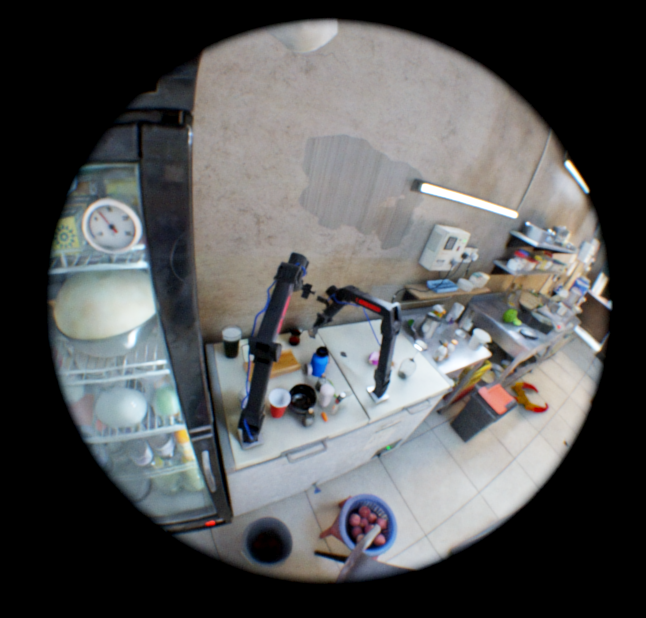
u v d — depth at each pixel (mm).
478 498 1582
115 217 236
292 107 819
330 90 832
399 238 1434
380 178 1145
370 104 920
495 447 1986
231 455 798
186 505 947
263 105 778
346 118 919
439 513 1468
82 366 602
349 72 815
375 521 1179
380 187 1174
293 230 1116
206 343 1275
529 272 2101
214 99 705
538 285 3115
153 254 274
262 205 990
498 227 1833
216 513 959
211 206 905
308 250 1214
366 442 1279
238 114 763
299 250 1191
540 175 1693
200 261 1011
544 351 3062
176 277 303
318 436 933
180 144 224
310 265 1272
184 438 738
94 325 404
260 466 882
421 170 1217
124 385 1017
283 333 1483
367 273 1493
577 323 3087
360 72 829
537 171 1629
